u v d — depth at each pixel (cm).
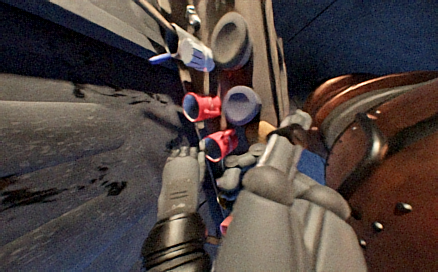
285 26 75.1
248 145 30.4
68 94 17.3
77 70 18.6
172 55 25.5
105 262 18.3
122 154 22.4
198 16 27.3
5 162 12.5
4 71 13.3
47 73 15.9
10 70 13.6
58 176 15.5
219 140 25.5
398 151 9.0
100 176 19.2
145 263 8.1
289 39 76.0
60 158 15.7
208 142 31.3
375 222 8.4
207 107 26.9
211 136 26.0
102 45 22.0
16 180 13.0
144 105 27.9
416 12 47.8
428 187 6.6
